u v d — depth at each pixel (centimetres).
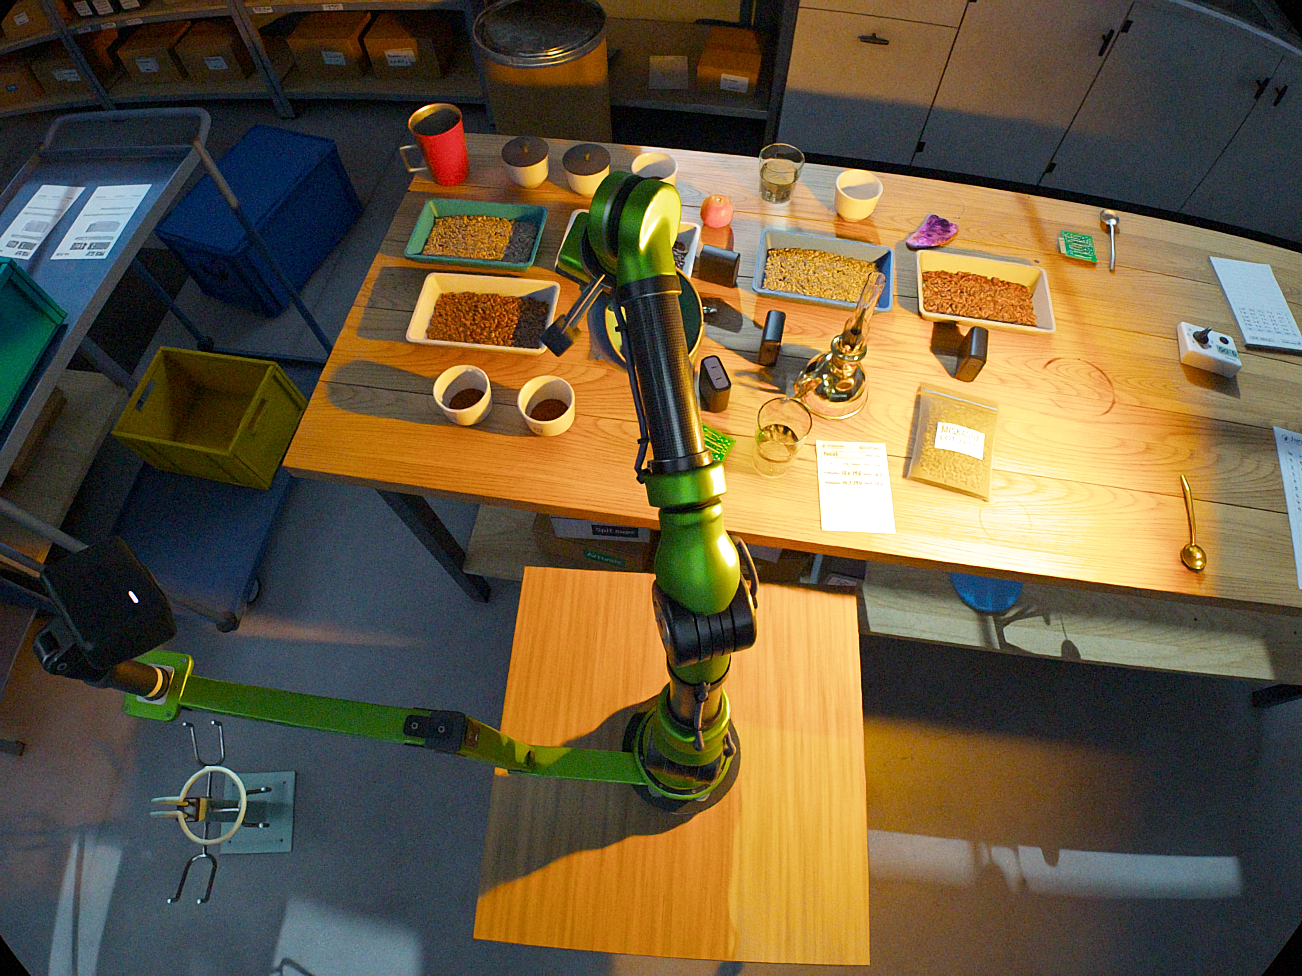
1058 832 157.2
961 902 151.2
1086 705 170.8
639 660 104.6
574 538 149.7
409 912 152.4
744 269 117.9
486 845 93.2
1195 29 177.1
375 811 162.7
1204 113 201.0
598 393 106.9
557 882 91.0
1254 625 150.0
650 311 47.6
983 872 154.0
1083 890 150.7
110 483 204.8
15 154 289.8
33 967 139.7
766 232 117.4
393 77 270.9
